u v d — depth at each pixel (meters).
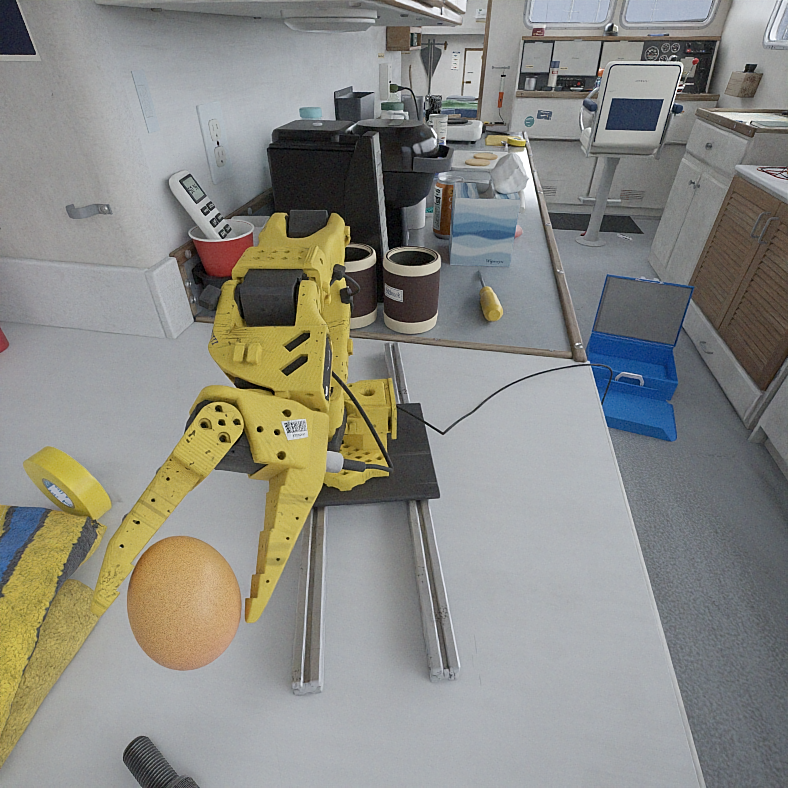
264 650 0.341
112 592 0.178
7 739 0.283
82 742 0.297
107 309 0.679
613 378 2.068
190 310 0.720
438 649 0.323
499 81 4.116
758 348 1.849
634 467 1.715
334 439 0.391
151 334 0.693
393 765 0.288
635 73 2.770
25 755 0.291
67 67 0.506
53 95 0.524
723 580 1.358
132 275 0.635
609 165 3.246
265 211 0.952
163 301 0.655
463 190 0.883
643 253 3.414
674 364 2.096
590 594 0.376
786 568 1.389
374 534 0.421
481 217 0.858
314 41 1.118
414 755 0.292
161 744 0.296
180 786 0.262
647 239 3.651
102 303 0.674
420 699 0.316
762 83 3.017
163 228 0.659
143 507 0.190
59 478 0.381
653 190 3.995
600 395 2.058
